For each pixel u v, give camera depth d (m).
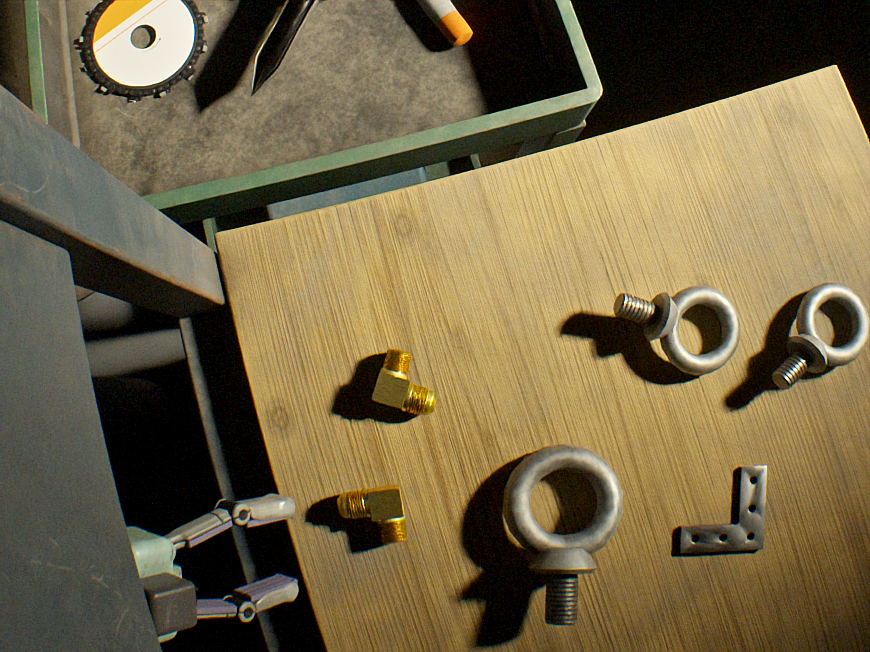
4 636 0.143
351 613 0.445
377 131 0.668
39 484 0.196
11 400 0.199
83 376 0.261
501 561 0.468
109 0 0.691
